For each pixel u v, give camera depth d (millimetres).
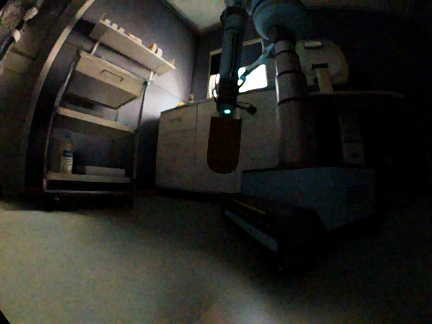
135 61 1297
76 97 840
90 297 134
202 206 1115
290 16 550
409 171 865
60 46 584
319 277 239
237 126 495
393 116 983
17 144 457
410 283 87
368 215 349
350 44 1191
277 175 487
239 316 164
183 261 337
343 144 965
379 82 1050
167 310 165
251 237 487
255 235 421
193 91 2111
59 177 509
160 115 1591
